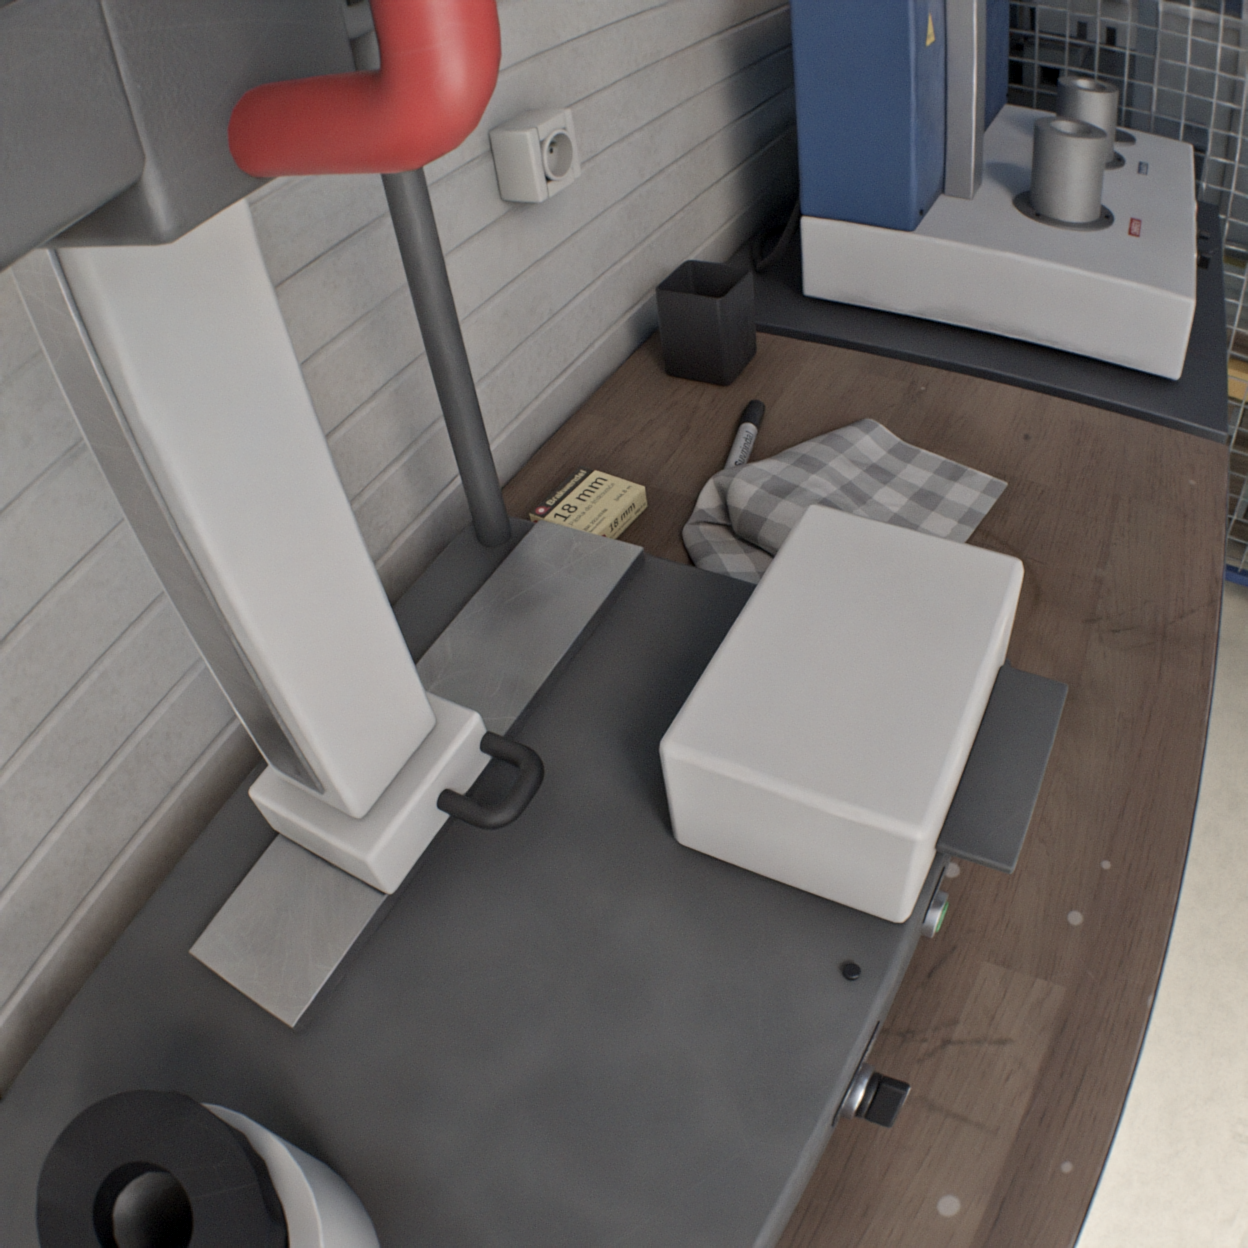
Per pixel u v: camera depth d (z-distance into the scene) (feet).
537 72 2.429
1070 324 2.956
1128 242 2.948
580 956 1.454
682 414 3.011
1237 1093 3.724
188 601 1.169
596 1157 1.220
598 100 2.732
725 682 1.448
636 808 1.639
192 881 1.600
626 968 1.432
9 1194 1.142
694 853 1.565
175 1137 0.953
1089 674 2.130
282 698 1.253
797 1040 1.318
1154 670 2.111
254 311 1.004
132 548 1.764
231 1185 0.911
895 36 2.544
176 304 0.901
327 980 1.414
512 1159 1.225
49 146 0.321
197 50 0.369
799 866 1.430
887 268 3.169
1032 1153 1.405
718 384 3.097
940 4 2.682
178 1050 1.360
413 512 2.581
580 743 1.748
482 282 2.544
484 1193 1.188
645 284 3.350
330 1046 1.366
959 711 1.361
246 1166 0.930
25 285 0.841
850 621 1.507
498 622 1.929
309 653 1.260
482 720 1.625
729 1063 1.305
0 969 1.609
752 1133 1.224
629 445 2.923
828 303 3.443
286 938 1.466
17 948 1.650
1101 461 2.667
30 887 1.670
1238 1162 3.468
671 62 3.025
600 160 2.855
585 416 3.060
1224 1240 3.205
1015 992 1.631
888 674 1.424
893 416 2.902
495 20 0.342
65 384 0.942
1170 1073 3.894
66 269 0.796
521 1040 1.360
